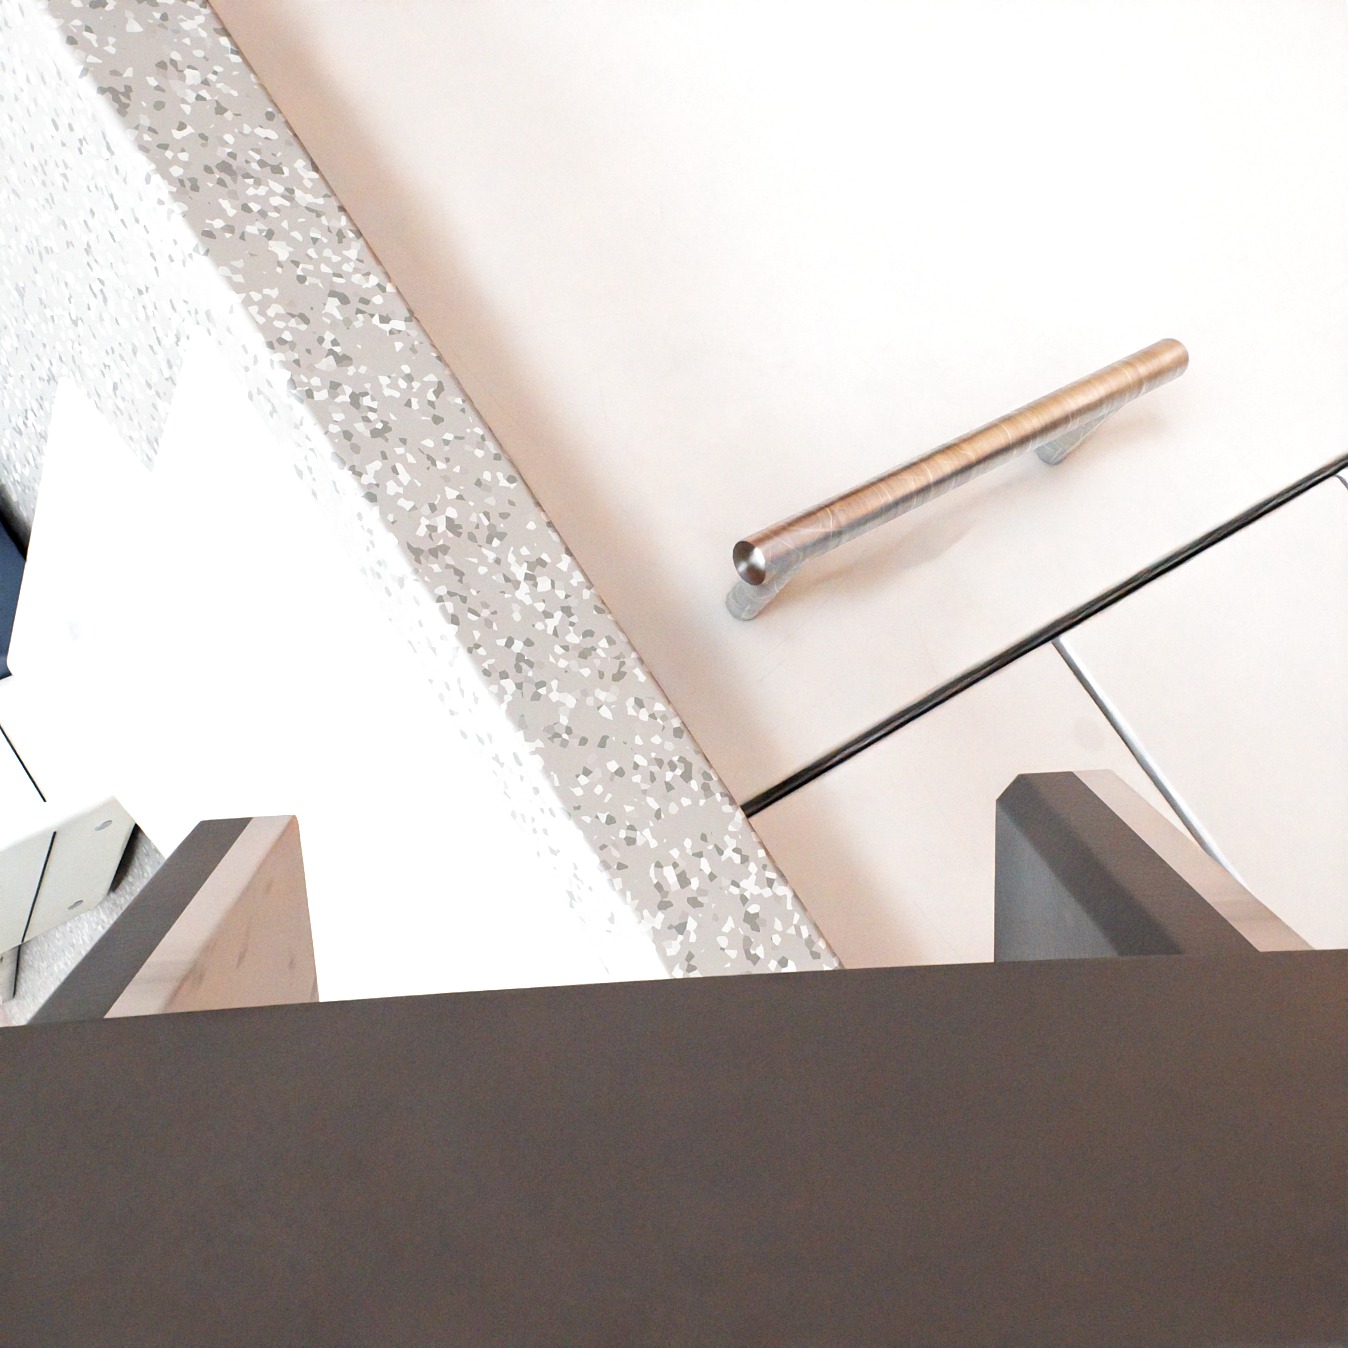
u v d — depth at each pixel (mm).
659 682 416
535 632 361
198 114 384
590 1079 62
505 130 474
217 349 379
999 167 553
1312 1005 65
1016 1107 59
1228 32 633
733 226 494
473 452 375
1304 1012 64
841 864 415
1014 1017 65
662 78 508
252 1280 52
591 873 344
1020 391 513
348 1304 51
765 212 502
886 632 452
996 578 476
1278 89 630
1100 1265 51
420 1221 55
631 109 498
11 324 471
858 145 531
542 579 367
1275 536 529
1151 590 498
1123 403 469
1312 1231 53
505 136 473
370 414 368
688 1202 55
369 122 456
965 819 436
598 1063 63
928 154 542
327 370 368
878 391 489
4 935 580
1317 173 618
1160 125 595
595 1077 62
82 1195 57
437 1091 61
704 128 507
